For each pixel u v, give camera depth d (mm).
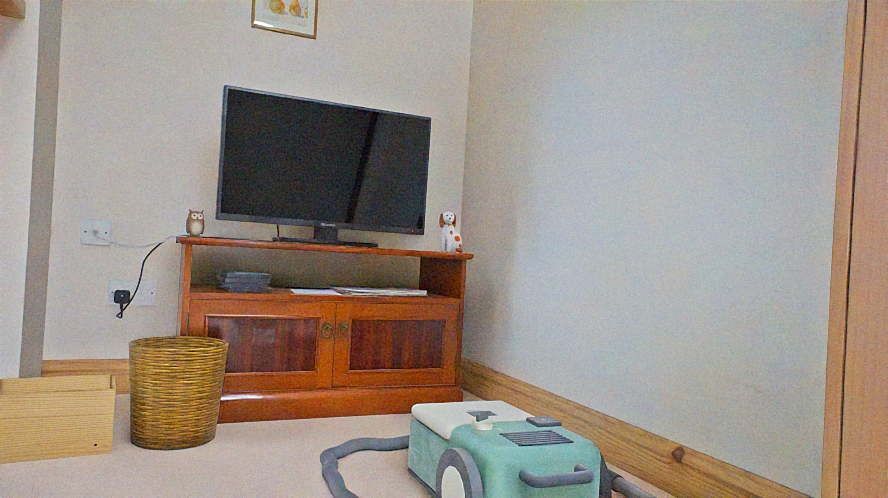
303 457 1669
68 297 2189
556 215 2095
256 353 1993
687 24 1614
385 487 1489
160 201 2295
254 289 2041
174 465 1565
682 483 1524
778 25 1375
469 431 1290
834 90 1254
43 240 2039
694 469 1497
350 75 2560
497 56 2535
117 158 2239
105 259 2230
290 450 1720
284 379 2023
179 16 2310
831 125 1254
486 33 2635
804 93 1310
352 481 1516
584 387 1912
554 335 2069
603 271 1859
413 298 2190
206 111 2350
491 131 2547
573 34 2065
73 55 2184
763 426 1354
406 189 2360
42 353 2153
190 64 2326
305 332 2052
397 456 1717
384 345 2158
